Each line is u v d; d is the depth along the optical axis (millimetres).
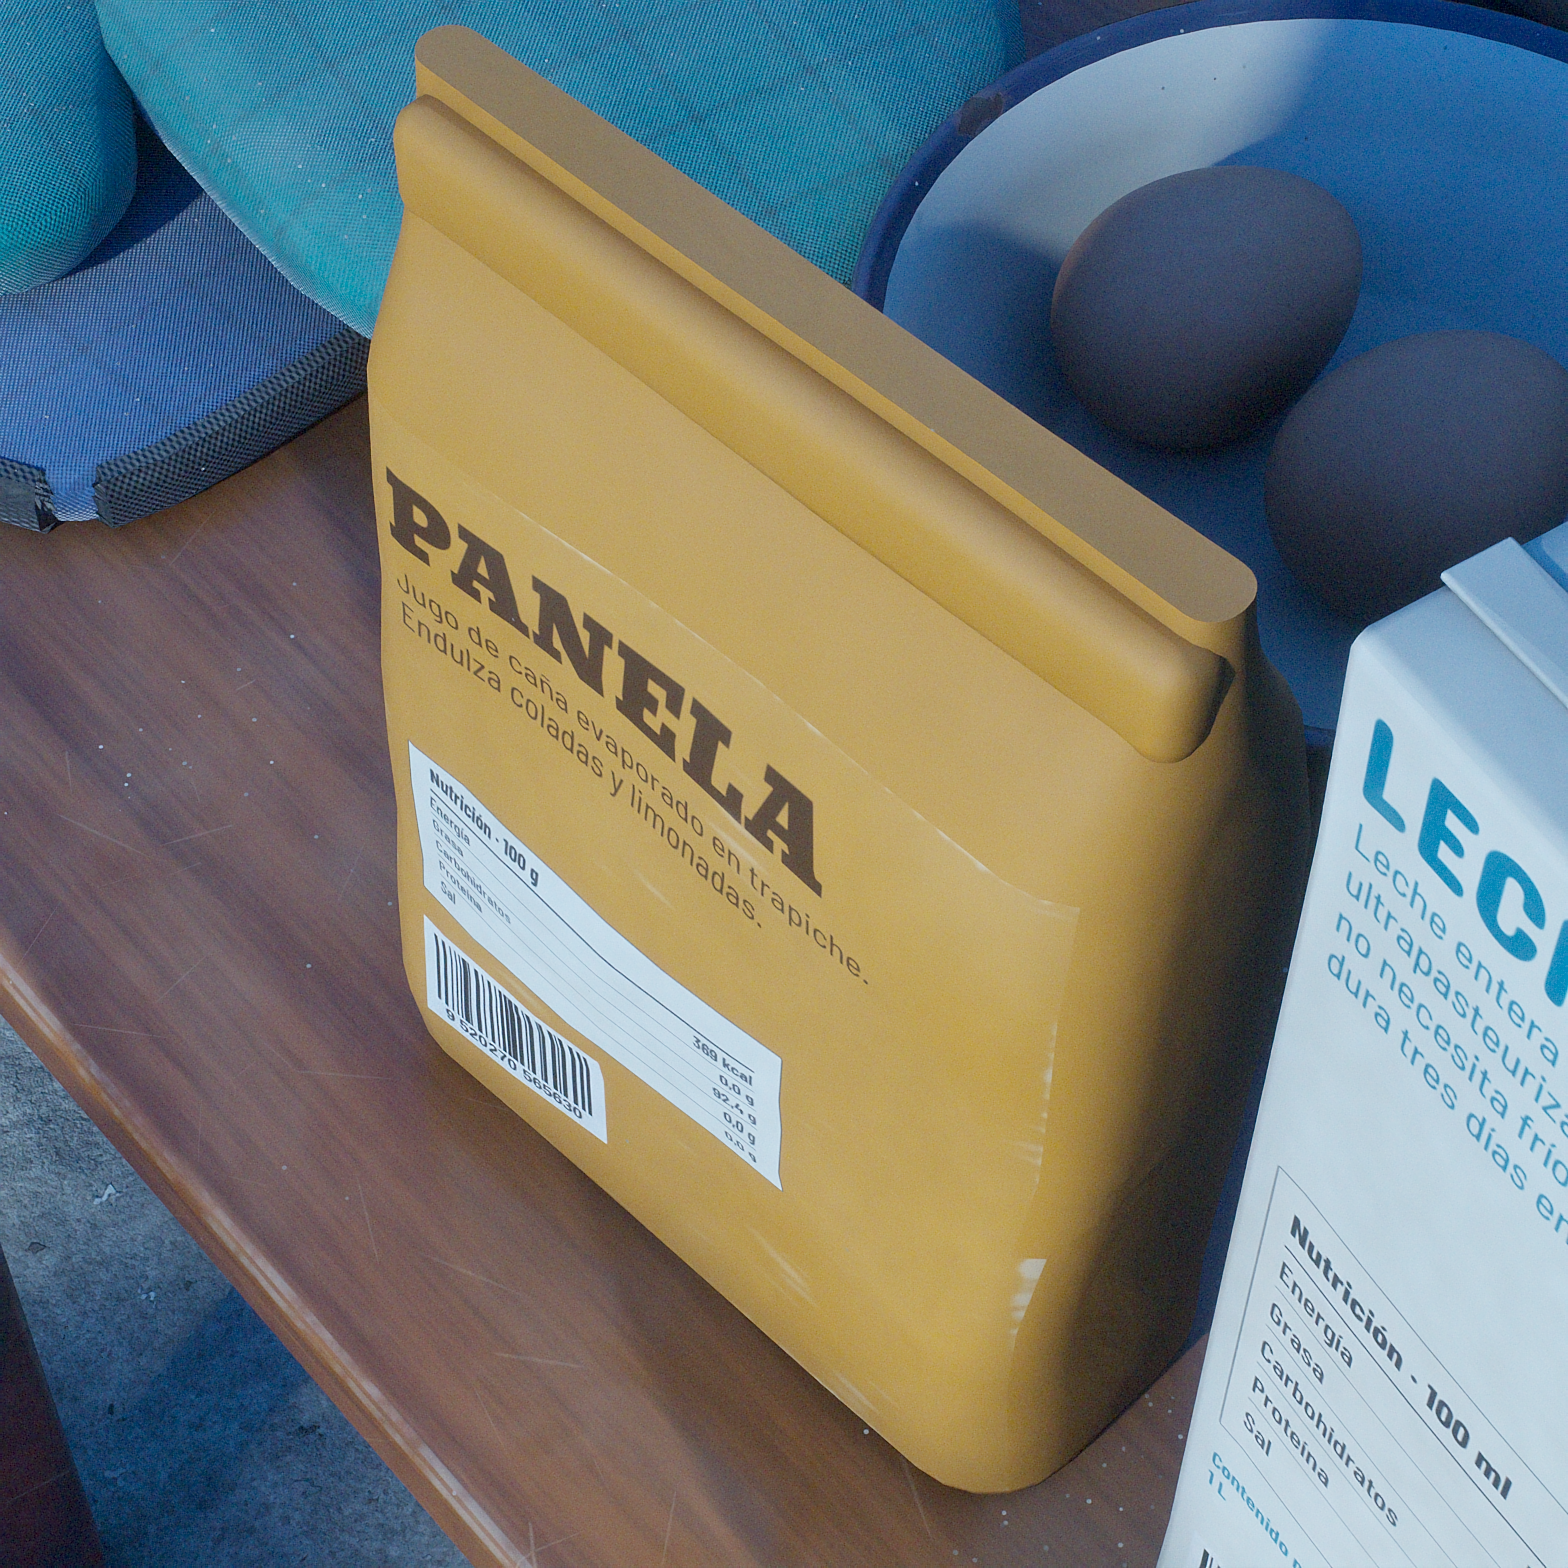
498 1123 506
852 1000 398
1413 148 594
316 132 576
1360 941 326
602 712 408
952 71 585
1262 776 364
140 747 546
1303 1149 356
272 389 576
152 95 591
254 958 522
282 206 572
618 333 379
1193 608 342
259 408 574
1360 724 307
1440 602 304
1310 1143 354
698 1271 485
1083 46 581
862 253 552
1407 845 310
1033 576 350
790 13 588
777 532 375
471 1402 479
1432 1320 347
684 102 576
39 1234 1340
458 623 421
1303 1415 386
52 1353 1309
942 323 564
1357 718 307
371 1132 505
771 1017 417
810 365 365
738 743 387
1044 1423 455
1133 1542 467
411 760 453
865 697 372
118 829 536
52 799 540
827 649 374
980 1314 426
